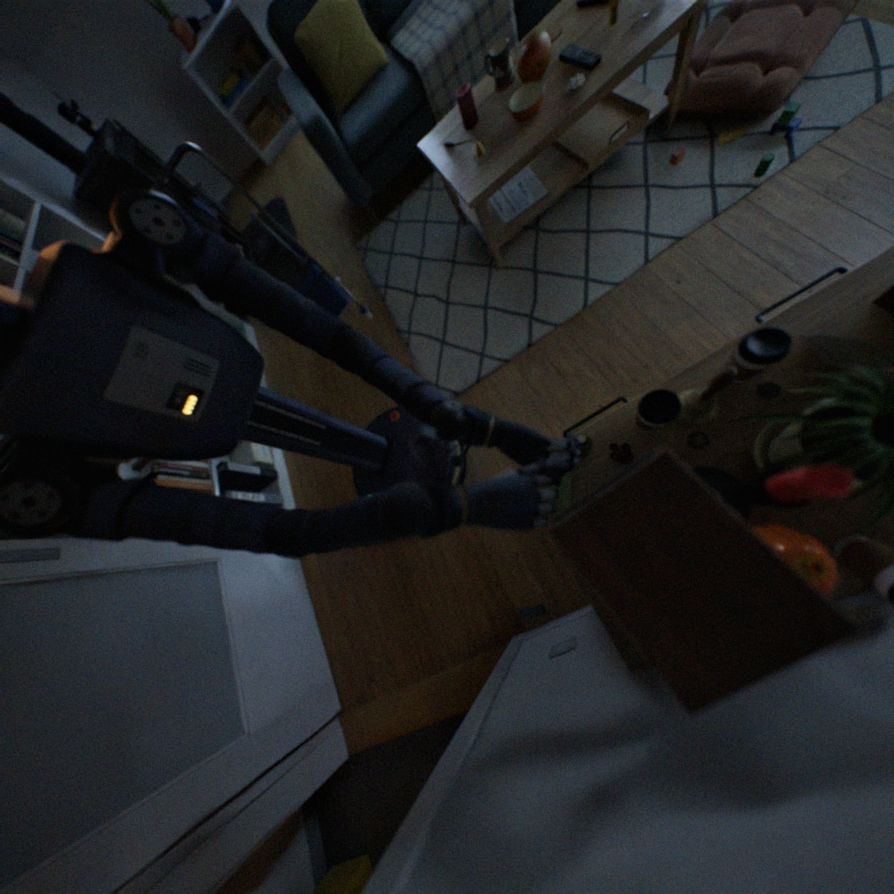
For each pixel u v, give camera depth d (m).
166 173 1.008
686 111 1.290
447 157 1.291
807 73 1.175
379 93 1.642
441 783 0.502
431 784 0.513
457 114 1.324
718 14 1.263
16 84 2.145
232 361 0.556
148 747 0.899
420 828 0.425
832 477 0.266
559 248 1.460
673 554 0.313
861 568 0.410
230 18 2.454
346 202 2.313
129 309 0.441
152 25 2.355
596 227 1.403
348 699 1.419
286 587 1.550
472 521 0.387
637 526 0.332
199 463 1.503
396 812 1.225
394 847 0.414
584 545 0.349
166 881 0.803
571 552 0.353
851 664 0.359
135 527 0.443
